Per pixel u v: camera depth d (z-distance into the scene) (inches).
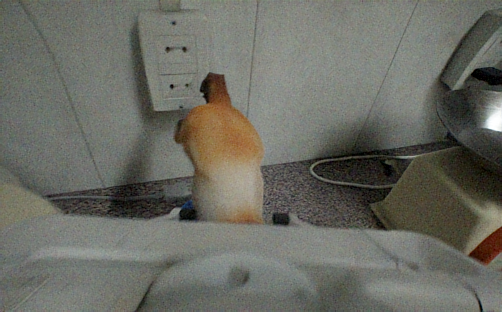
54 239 4.42
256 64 16.71
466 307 3.21
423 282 3.26
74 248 4.19
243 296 2.12
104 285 3.35
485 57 19.56
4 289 3.27
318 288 3.74
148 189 20.12
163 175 20.79
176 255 4.30
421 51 19.47
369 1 15.91
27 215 6.75
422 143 27.41
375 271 3.36
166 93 14.81
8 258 3.89
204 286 3.29
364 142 24.73
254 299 2.10
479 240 14.34
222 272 3.28
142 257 4.26
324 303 3.47
